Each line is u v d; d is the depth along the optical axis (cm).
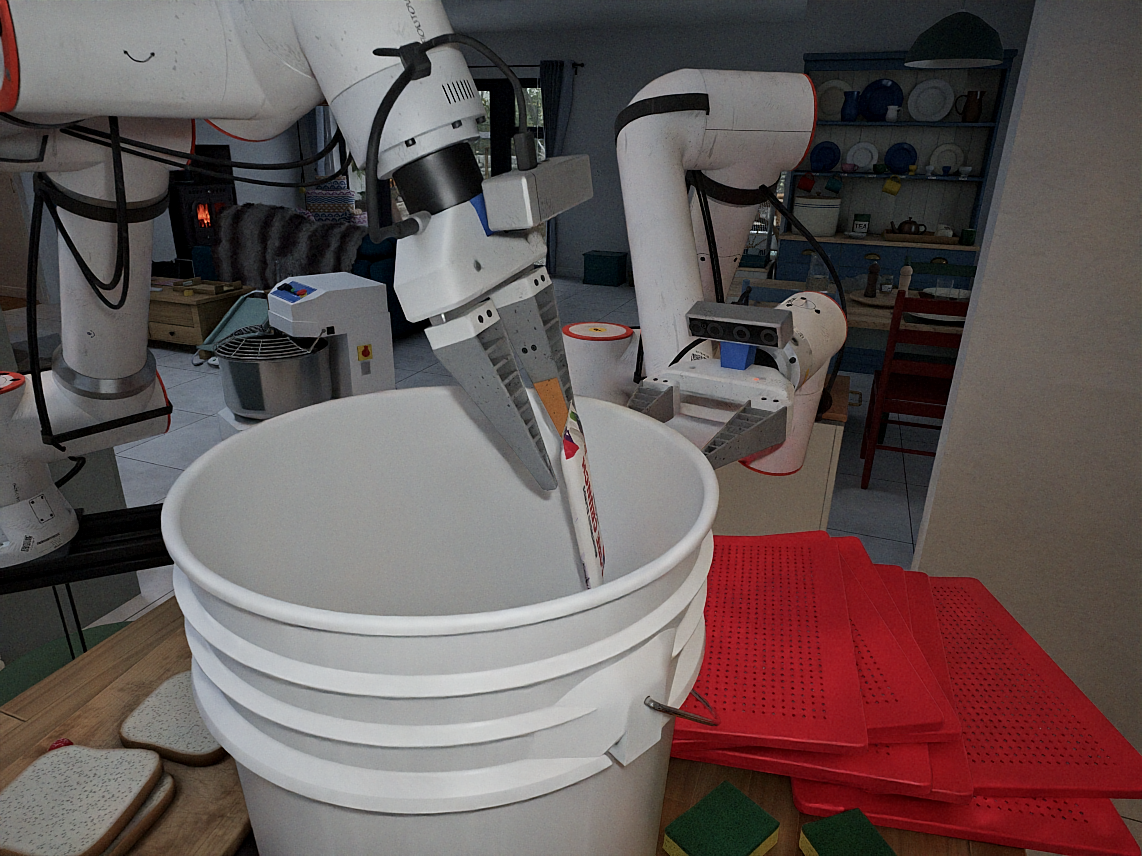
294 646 30.6
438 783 32.2
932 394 321.3
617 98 770.6
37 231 75.5
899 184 475.6
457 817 33.7
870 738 64.9
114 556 95.6
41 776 60.8
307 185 69.1
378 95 37.1
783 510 214.6
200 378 469.3
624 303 716.3
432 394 55.5
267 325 500.6
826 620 76.1
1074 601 177.8
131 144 68.1
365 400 53.5
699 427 75.9
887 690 67.6
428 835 34.0
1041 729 70.7
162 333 515.1
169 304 503.8
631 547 53.6
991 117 464.9
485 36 798.3
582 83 778.3
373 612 58.6
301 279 333.0
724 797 62.6
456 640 29.6
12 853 54.4
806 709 65.0
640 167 84.4
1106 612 176.0
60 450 91.8
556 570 59.4
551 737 33.0
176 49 38.6
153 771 61.4
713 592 83.0
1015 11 445.5
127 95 38.6
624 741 34.2
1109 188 148.4
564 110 782.7
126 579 242.1
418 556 59.3
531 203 36.2
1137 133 144.0
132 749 63.6
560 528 58.1
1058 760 67.1
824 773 63.5
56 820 57.0
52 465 213.1
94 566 95.4
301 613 28.9
